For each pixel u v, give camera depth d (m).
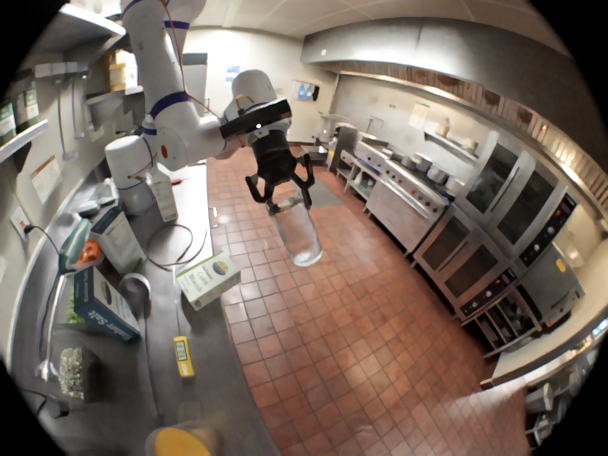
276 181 0.343
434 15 0.601
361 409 0.849
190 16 0.271
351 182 2.832
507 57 0.345
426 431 0.646
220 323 0.406
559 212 0.440
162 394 0.232
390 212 2.132
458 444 0.450
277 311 1.352
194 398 0.254
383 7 0.827
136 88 0.629
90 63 0.293
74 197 0.454
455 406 0.761
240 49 2.323
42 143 0.195
